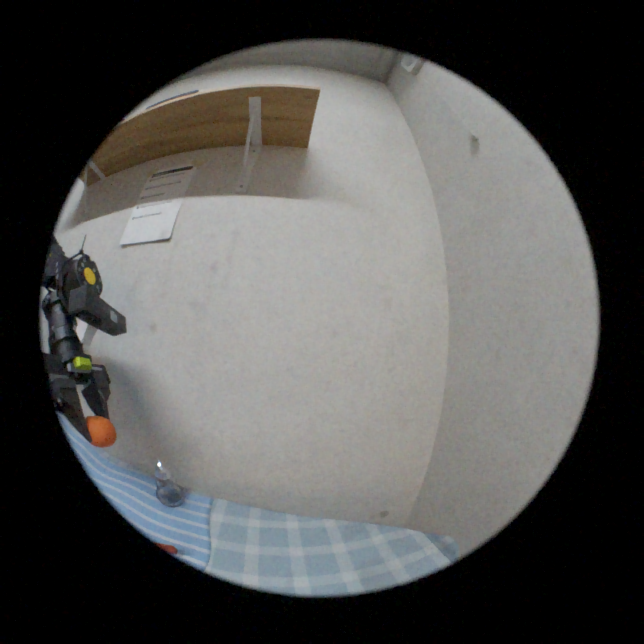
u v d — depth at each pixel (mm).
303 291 334
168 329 287
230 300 312
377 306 354
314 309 334
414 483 341
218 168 324
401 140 425
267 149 346
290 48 315
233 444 290
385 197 382
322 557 120
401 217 384
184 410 279
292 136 323
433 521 246
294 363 321
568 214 87
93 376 142
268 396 309
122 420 244
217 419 290
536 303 175
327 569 99
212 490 267
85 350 235
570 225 90
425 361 364
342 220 358
